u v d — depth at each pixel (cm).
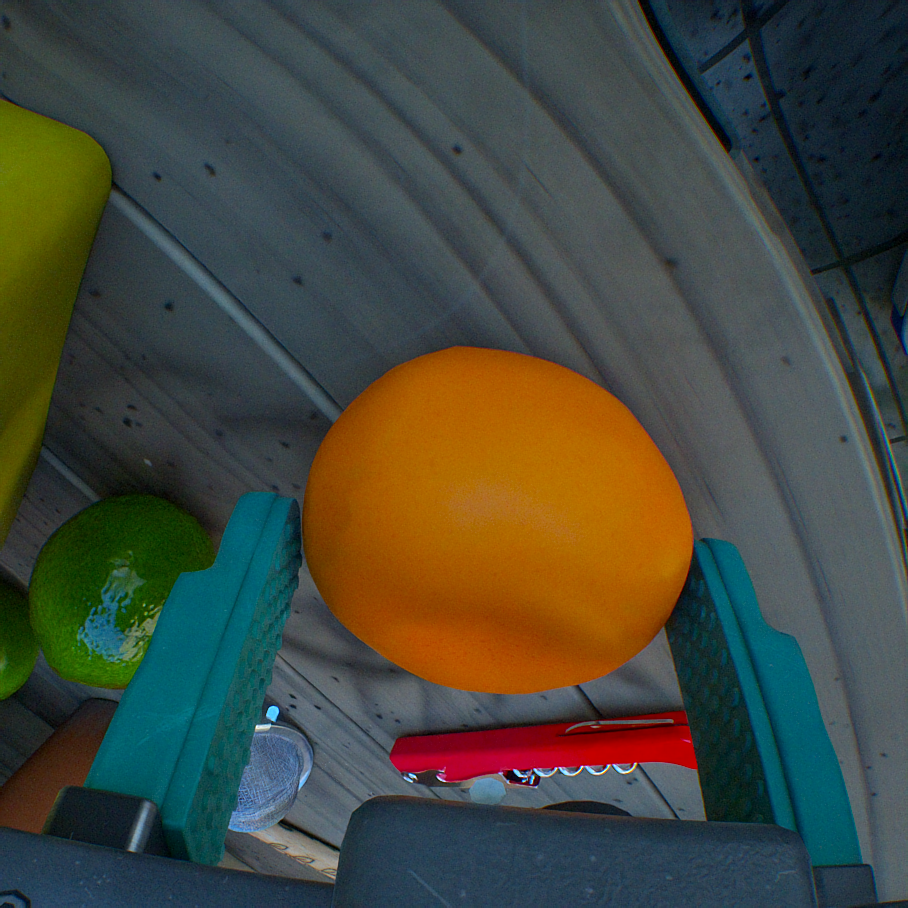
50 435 20.8
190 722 9.2
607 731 19.6
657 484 10.1
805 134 55.6
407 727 26.2
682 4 52.0
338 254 12.2
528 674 12.5
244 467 18.5
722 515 13.0
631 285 10.2
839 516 11.4
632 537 9.9
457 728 24.7
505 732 22.6
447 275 11.7
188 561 18.7
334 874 41.6
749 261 8.7
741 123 57.9
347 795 34.3
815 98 53.1
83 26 9.0
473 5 7.0
